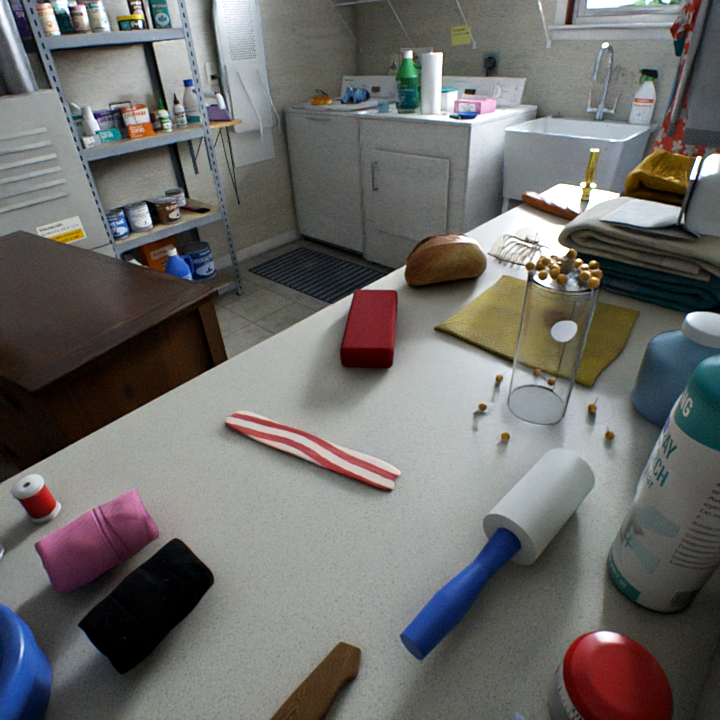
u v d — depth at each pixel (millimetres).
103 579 392
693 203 385
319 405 568
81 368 889
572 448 488
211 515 443
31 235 1558
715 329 454
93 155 1966
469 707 303
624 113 2372
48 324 1022
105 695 318
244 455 505
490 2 2560
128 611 314
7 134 1517
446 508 436
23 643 298
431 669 324
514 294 766
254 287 2907
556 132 2528
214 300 2790
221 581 387
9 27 1441
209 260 2768
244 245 3236
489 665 324
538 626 343
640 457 472
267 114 2914
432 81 2322
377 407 559
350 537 416
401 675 322
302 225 3427
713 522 277
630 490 439
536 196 1134
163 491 469
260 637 348
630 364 601
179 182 2723
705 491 270
